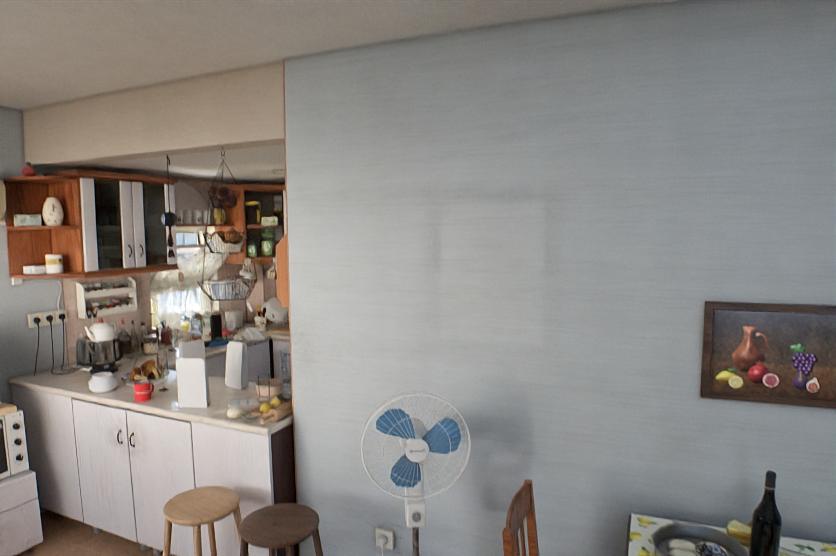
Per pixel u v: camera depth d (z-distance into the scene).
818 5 1.647
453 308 2.232
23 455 2.893
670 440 1.944
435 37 2.161
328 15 1.949
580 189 1.995
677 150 1.854
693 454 1.917
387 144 2.285
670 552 1.670
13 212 3.238
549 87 2.005
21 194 3.278
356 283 2.402
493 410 2.203
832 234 1.692
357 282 2.399
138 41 2.158
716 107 1.794
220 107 2.642
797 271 1.741
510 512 1.717
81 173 3.304
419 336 2.304
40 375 3.342
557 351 2.080
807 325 1.735
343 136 2.364
